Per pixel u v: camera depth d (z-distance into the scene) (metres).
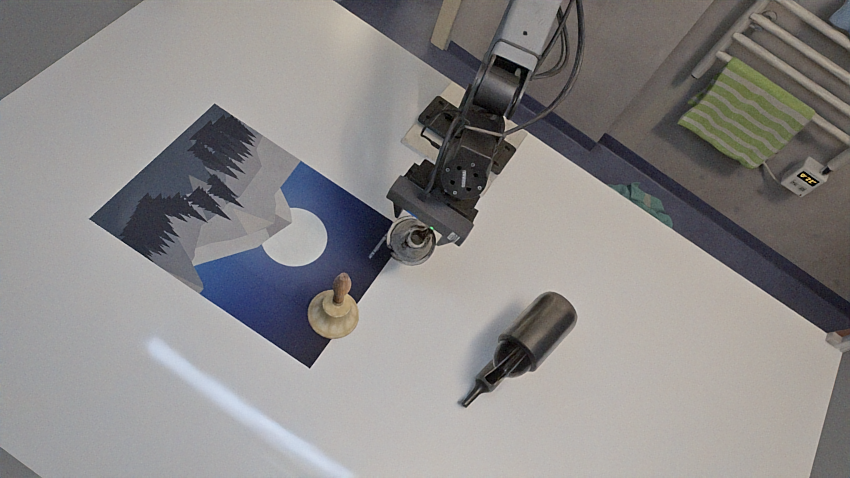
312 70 1.233
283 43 1.244
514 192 1.223
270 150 1.135
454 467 0.974
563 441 1.033
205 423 0.918
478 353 1.063
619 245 1.228
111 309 0.954
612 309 1.162
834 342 1.235
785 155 1.966
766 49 1.771
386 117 1.227
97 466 0.863
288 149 1.145
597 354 1.116
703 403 1.124
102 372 0.914
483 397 1.033
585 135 2.270
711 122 1.905
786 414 1.155
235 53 1.207
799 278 2.271
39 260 0.960
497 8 2.099
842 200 1.966
